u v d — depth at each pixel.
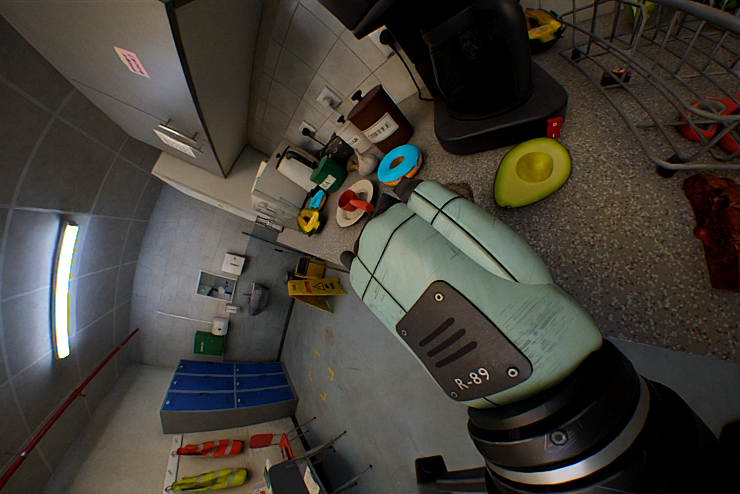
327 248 0.390
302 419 1.356
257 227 2.113
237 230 1.910
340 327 1.498
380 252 0.061
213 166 0.599
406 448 0.549
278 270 2.397
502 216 0.124
